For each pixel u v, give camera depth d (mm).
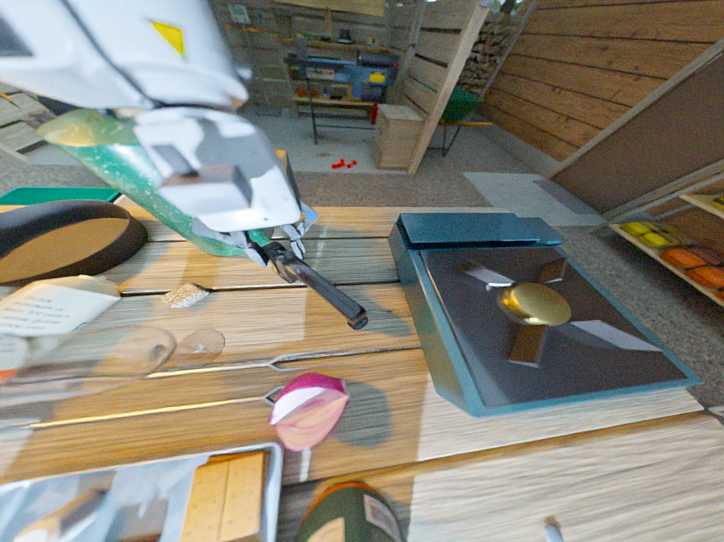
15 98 1576
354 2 2104
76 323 199
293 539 142
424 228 247
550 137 2131
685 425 208
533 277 226
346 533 120
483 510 159
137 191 175
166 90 96
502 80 2650
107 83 96
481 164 2313
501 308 196
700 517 166
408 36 1742
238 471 152
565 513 161
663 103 1404
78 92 104
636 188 1559
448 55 1297
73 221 315
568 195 1972
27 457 157
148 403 184
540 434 193
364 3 2116
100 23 73
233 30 2233
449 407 201
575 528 157
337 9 2141
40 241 287
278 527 145
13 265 259
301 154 2084
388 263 319
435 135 2855
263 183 148
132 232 278
